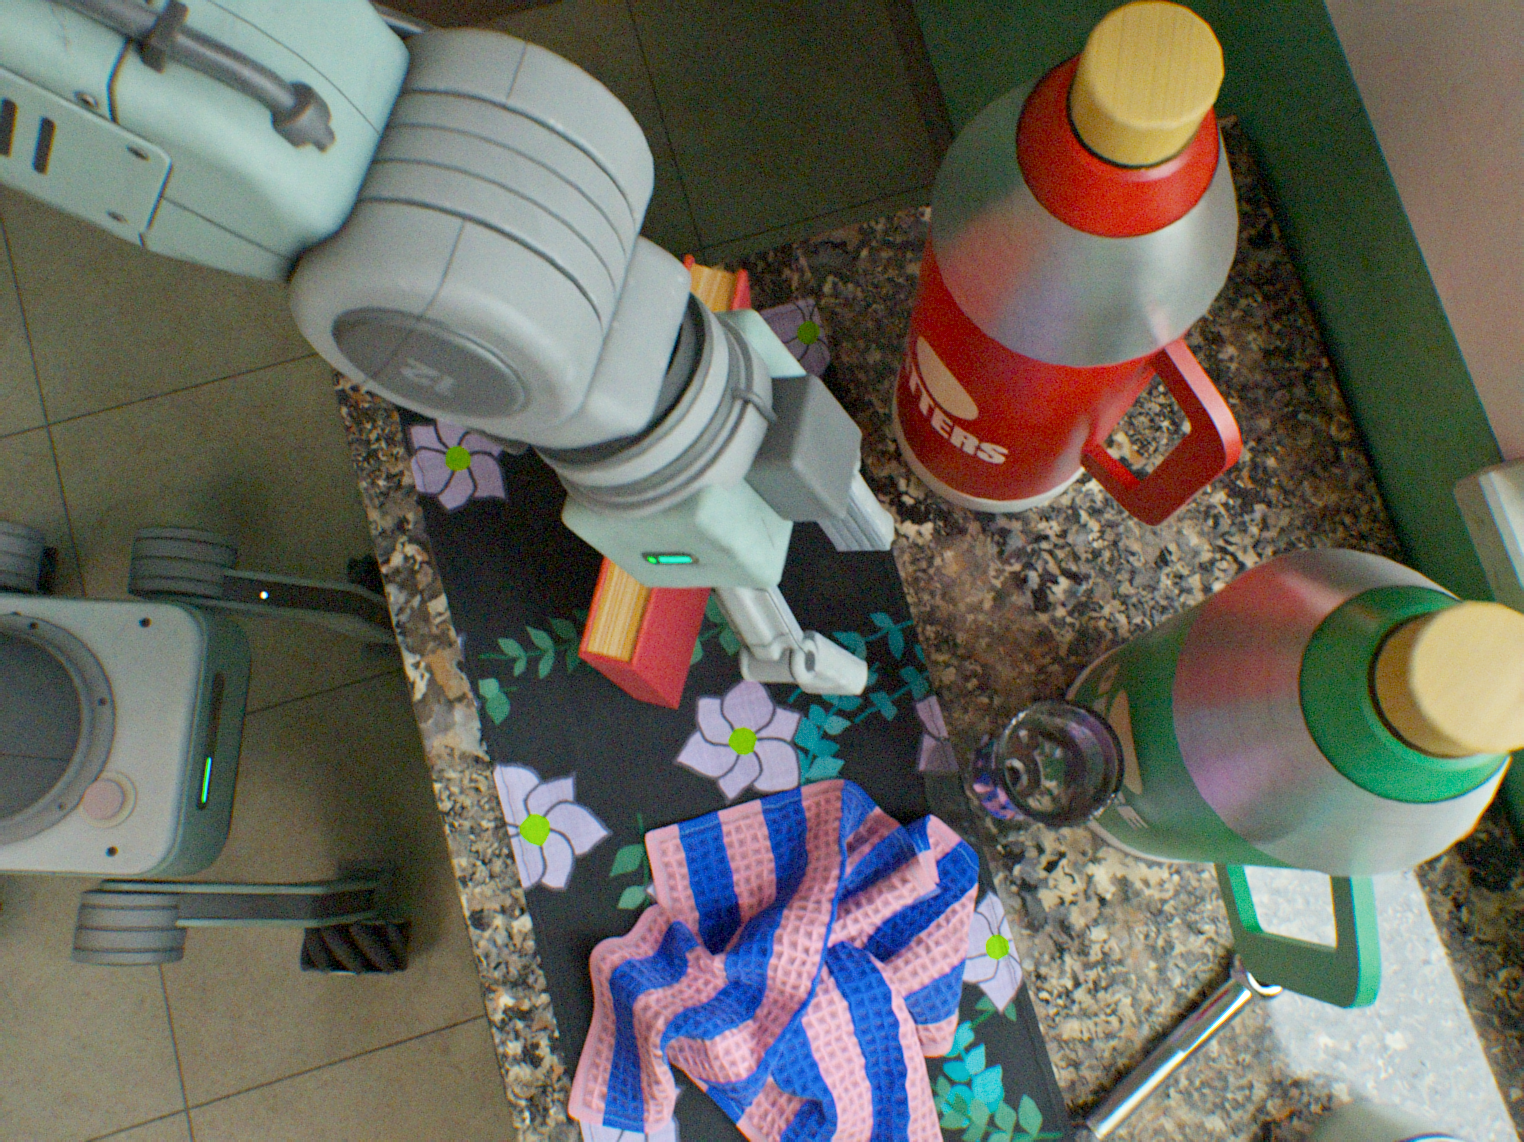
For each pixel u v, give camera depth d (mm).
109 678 1250
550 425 359
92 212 328
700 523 399
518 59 332
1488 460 746
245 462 1700
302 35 307
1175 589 836
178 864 1254
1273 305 867
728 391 398
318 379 1718
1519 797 817
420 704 826
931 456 796
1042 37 1259
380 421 857
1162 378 611
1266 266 872
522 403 348
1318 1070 787
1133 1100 765
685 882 802
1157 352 596
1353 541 840
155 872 1232
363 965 1493
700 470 399
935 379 686
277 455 1701
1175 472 664
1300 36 814
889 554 839
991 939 799
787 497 419
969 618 833
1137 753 626
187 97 290
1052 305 554
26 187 327
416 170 320
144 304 1736
